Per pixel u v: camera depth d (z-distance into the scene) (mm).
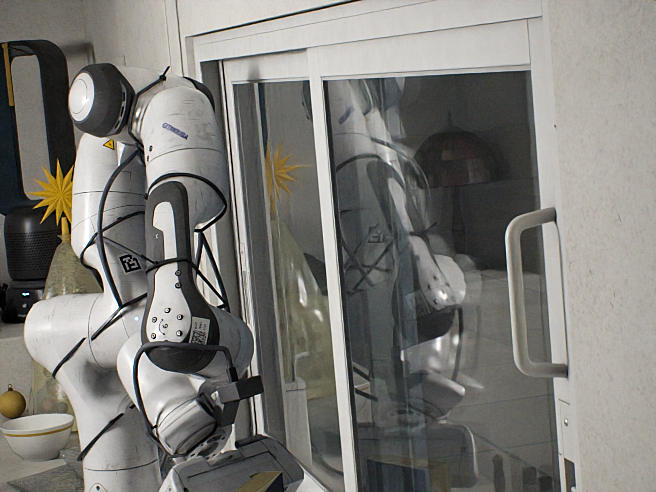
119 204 2354
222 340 2099
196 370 2094
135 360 2096
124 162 2296
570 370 1230
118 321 2317
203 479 2083
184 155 2205
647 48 1016
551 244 1253
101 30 3711
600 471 1164
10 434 3048
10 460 3109
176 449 2115
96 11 3763
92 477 2365
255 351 2631
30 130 4036
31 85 4027
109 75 2277
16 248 3771
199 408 2076
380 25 1613
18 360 3579
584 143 1127
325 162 1908
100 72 2279
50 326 2356
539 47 1232
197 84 2376
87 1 3915
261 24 2137
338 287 1917
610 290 1112
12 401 3476
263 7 2059
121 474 2351
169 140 2216
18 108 4024
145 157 2249
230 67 2572
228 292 2685
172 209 2142
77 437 3261
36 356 2384
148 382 2152
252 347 2179
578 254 1159
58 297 2390
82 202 2363
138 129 2277
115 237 2346
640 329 1072
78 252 2365
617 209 1086
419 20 1491
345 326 1919
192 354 2061
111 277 2261
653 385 1062
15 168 3868
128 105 2262
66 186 3317
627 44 1043
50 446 3057
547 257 1264
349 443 1945
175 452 2120
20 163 3884
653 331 1053
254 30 2183
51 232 3764
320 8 1870
